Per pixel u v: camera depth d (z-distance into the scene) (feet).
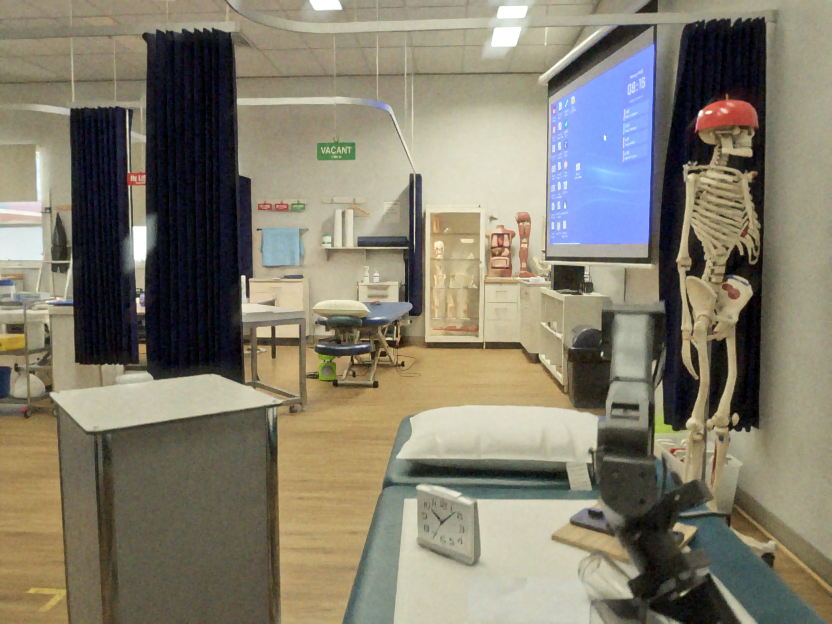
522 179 28.242
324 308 17.680
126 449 4.350
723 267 7.880
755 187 9.129
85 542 4.721
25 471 11.842
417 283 26.887
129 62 26.314
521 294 26.436
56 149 29.359
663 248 9.675
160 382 5.759
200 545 4.718
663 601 2.331
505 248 27.783
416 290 26.922
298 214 28.947
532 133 28.055
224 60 9.582
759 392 9.566
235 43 23.882
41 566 8.224
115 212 14.678
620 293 17.451
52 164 29.427
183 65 9.708
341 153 10.399
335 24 9.702
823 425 7.896
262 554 5.037
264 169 28.872
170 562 4.586
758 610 2.991
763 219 9.282
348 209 28.170
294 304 28.030
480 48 24.600
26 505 10.232
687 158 9.165
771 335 9.220
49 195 29.502
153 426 4.453
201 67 9.669
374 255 28.897
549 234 19.793
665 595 2.227
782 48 8.911
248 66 26.988
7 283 16.312
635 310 3.036
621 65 14.808
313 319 29.298
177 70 9.561
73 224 14.660
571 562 3.459
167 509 4.549
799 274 8.481
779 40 8.992
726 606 2.216
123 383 5.699
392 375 21.495
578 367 16.824
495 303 27.220
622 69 14.761
